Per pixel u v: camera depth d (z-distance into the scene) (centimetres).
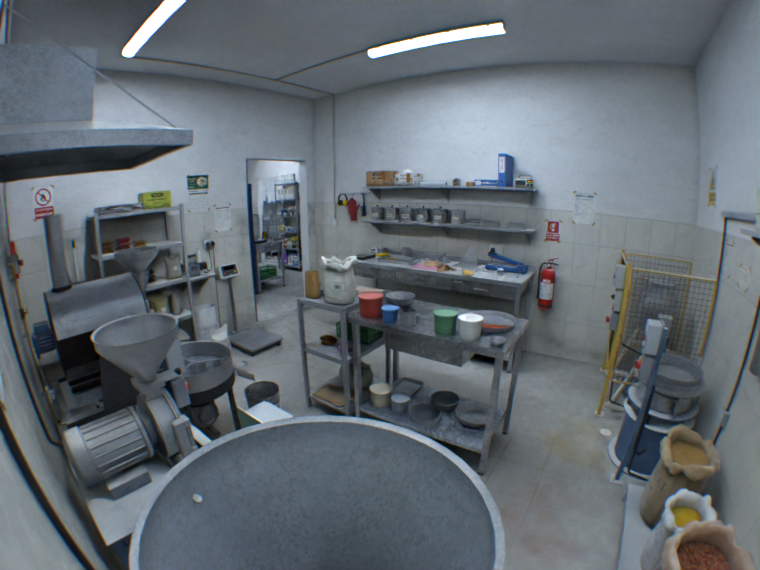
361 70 347.4
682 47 183.2
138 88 266.7
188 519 39.8
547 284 325.9
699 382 153.9
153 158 174.4
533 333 360.2
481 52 284.5
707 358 179.8
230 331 409.8
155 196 282.8
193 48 240.9
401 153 404.4
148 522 32.7
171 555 33.1
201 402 198.9
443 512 45.2
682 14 140.6
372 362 353.1
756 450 88.2
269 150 417.6
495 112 331.7
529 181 319.0
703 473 103.3
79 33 158.9
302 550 48.9
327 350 255.2
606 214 293.4
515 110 319.7
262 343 373.6
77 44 172.3
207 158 350.1
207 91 330.4
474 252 380.9
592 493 167.2
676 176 246.0
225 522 44.1
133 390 155.6
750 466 88.6
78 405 138.8
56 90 105.0
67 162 166.0
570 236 318.5
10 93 87.0
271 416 77.9
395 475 53.1
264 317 482.1
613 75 255.4
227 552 40.9
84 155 170.2
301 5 198.2
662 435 161.6
